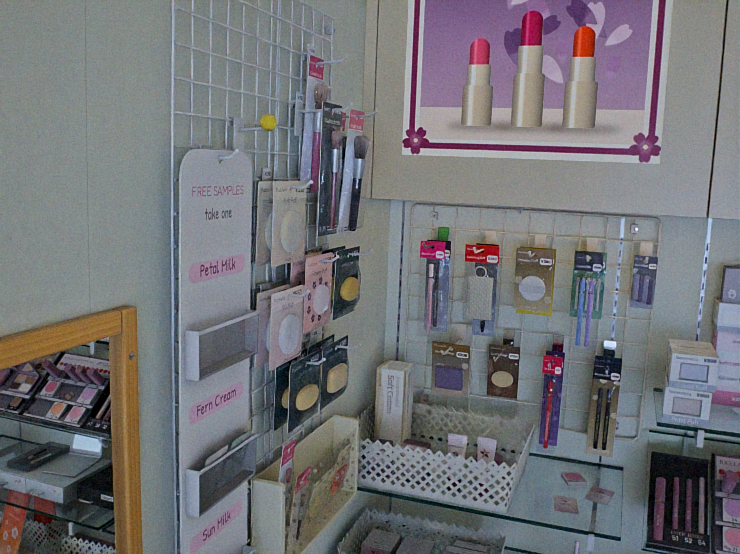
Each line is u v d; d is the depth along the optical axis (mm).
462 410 1439
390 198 1311
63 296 645
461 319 1493
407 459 1306
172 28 742
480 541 1408
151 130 743
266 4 944
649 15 1123
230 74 877
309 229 1139
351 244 1319
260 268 997
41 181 608
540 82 1196
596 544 1455
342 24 1189
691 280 1326
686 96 1116
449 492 1232
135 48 706
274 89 988
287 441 1130
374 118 1307
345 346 1131
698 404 1163
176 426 835
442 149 1271
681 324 1342
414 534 1452
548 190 1210
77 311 664
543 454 1469
